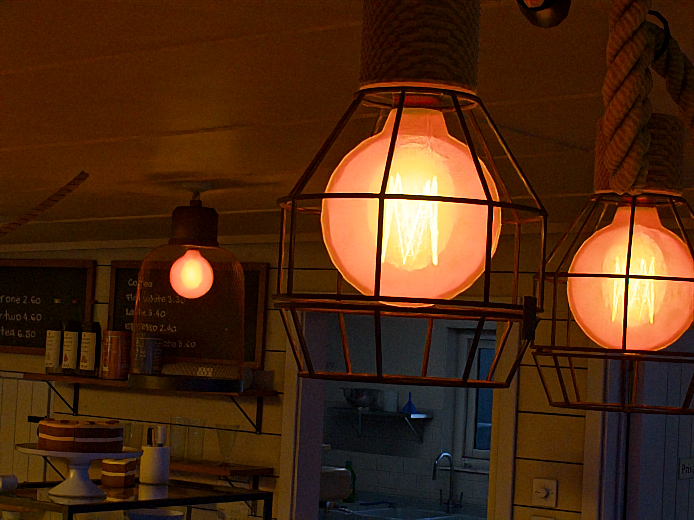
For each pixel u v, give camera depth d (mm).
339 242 804
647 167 1034
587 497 4874
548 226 5014
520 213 4734
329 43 2359
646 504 4992
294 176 3986
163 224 5426
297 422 5597
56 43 2410
